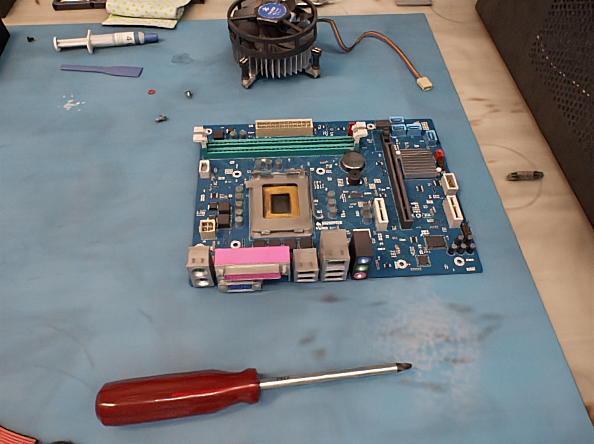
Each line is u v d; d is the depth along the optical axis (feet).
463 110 1.510
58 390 0.984
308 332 1.061
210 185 1.303
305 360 1.023
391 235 1.211
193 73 1.620
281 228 1.189
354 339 1.052
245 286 1.091
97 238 1.212
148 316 1.084
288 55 1.480
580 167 1.254
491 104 1.542
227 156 1.359
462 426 0.944
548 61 1.377
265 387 0.947
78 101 1.531
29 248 1.193
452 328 1.068
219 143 1.377
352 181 1.297
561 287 1.142
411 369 1.012
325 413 0.958
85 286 1.129
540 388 0.989
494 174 1.360
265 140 1.380
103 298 1.110
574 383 0.995
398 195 1.244
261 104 1.525
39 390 0.984
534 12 1.437
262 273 1.042
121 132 1.446
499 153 1.410
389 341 1.049
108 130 1.451
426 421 0.949
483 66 1.664
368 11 1.876
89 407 0.964
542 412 0.960
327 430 0.939
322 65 1.649
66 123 1.469
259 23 1.515
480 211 1.267
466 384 0.993
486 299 1.111
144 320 1.078
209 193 1.286
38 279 1.140
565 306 1.112
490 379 1.000
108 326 1.069
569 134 1.295
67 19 1.836
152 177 1.337
